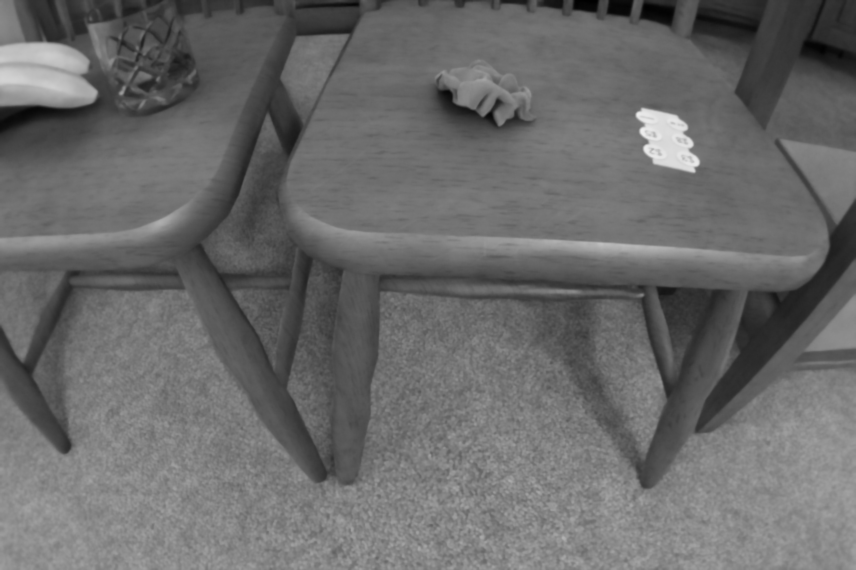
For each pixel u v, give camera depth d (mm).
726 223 310
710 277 302
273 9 536
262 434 692
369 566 584
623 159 349
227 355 450
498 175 333
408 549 600
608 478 655
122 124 385
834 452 653
